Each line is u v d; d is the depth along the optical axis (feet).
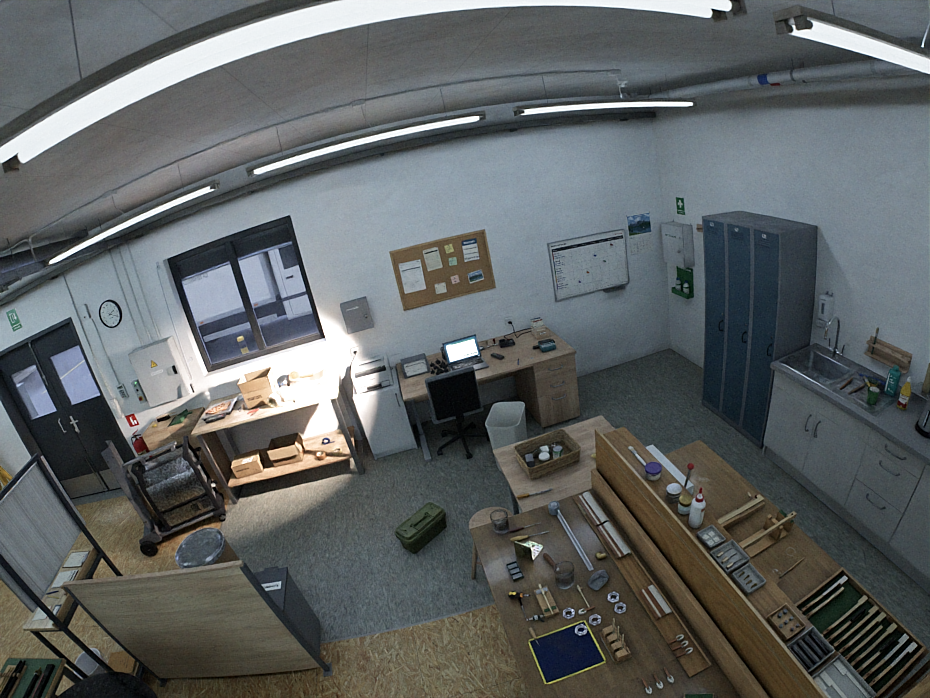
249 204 11.961
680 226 13.507
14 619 7.962
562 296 15.170
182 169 8.405
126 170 6.067
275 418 14.642
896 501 5.698
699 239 13.324
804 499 8.435
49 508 6.012
